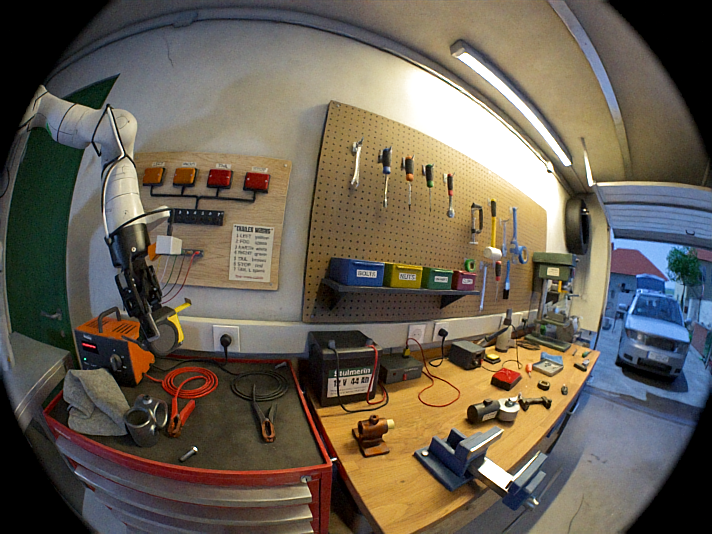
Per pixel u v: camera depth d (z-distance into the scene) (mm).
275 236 683
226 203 608
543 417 479
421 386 750
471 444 317
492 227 1035
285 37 576
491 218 1080
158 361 503
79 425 117
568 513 363
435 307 967
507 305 1230
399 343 884
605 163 1063
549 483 177
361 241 794
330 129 701
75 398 151
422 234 897
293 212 714
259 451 319
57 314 315
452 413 579
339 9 559
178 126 504
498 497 652
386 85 786
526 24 364
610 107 473
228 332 617
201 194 571
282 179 669
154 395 357
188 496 176
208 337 600
